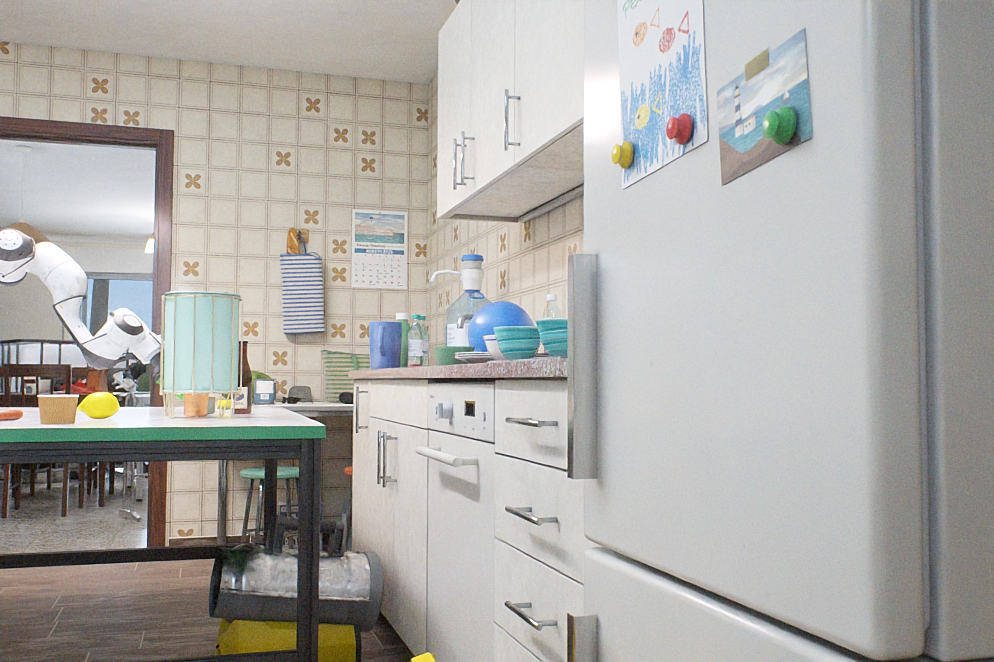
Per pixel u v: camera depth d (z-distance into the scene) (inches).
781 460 33.30
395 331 136.28
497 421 74.22
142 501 259.37
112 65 183.98
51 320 414.38
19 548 186.70
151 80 186.02
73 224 389.49
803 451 32.09
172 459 83.25
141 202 340.26
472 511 80.88
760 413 34.61
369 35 174.37
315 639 86.14
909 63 29.79
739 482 35.87
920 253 30.16
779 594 33.26
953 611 29.34
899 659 31.01
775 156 33.93
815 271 31.64
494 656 73.80
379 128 199.33
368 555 112.90
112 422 90.54
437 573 92.42
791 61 33.08
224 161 189.51
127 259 424.38
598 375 48.91
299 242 192.84
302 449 86.57
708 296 38.35
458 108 124.85
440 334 187.80
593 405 48.90
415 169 201.28
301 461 86.49
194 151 187.86
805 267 32.17
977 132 30.47
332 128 196.34
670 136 40.03
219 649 105.64
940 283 29.79
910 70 29.80
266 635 104.60
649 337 43.38
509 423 71.30
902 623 28.75
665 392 41.77
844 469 30.02
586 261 49.15
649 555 42.96
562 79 88.15
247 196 190.55
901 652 28.74
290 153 193.51
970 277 30.12
